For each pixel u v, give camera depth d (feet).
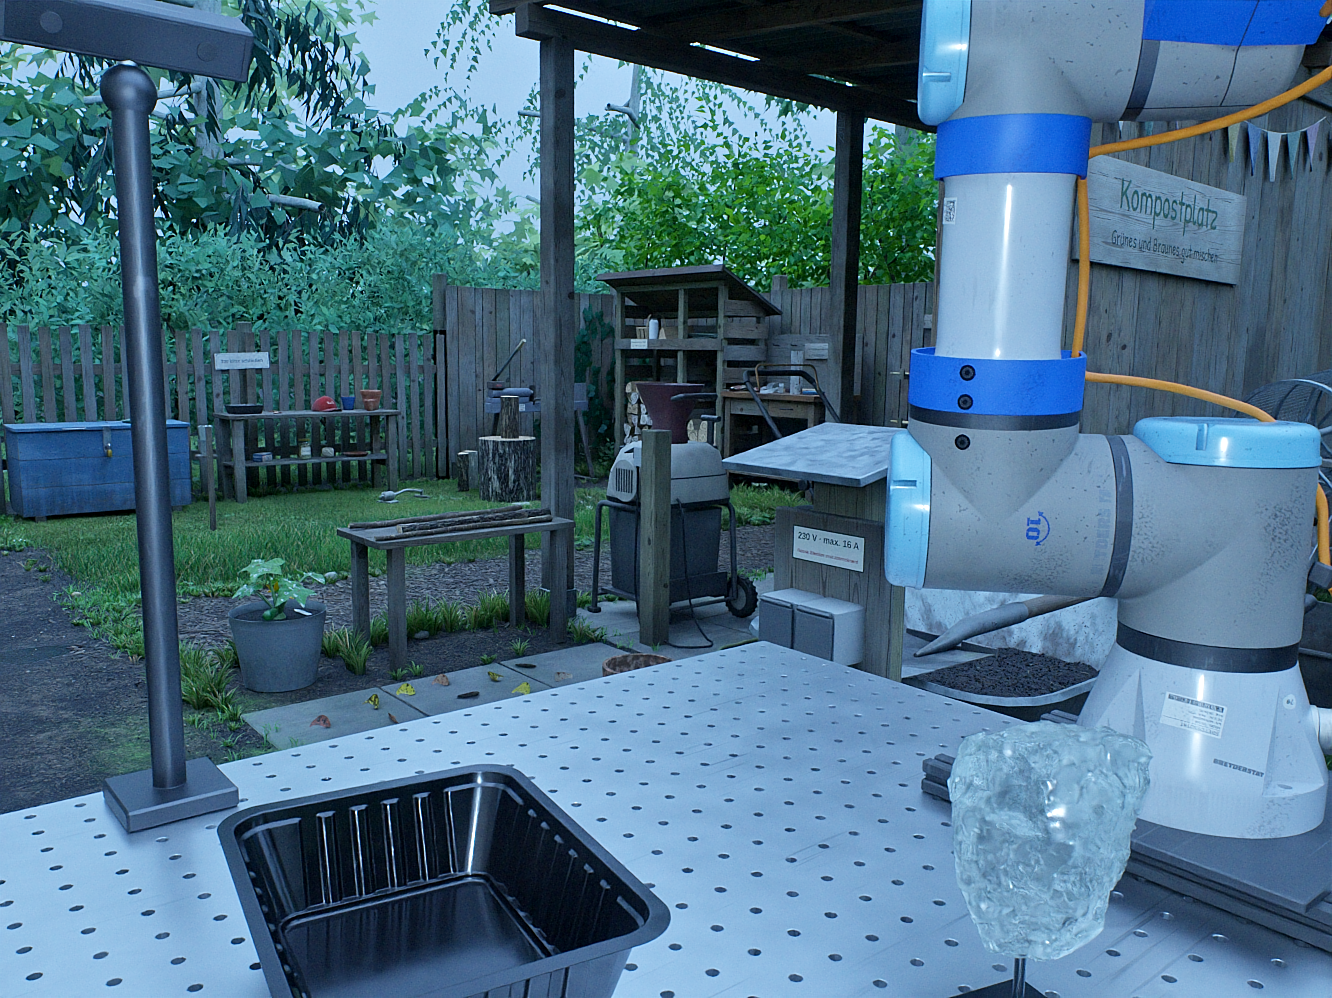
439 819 1.736
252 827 1.593
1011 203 1.717
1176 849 1.694
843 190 16.635
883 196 25.498
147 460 1.895
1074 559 1.793
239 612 11.291
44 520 20.917
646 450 12.501
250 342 24.694
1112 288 10.429
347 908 1.637
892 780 2.170
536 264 51.028
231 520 21.376
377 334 28.353
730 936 1.582
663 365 29.474
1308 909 1.542
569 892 1.522
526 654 12.422
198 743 9.511
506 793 1.745
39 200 39.304
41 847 1.834
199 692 10.370
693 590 13.746
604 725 2.467
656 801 2.054
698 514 13.714
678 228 32.261
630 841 1.885
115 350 25.131
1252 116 1.635
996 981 1.477
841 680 2.830
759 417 26.493
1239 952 1.557
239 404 24.096
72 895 1.675
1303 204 13.150
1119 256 10.320
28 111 42.952
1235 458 1.715
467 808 1.754
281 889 1.597
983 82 1.684
